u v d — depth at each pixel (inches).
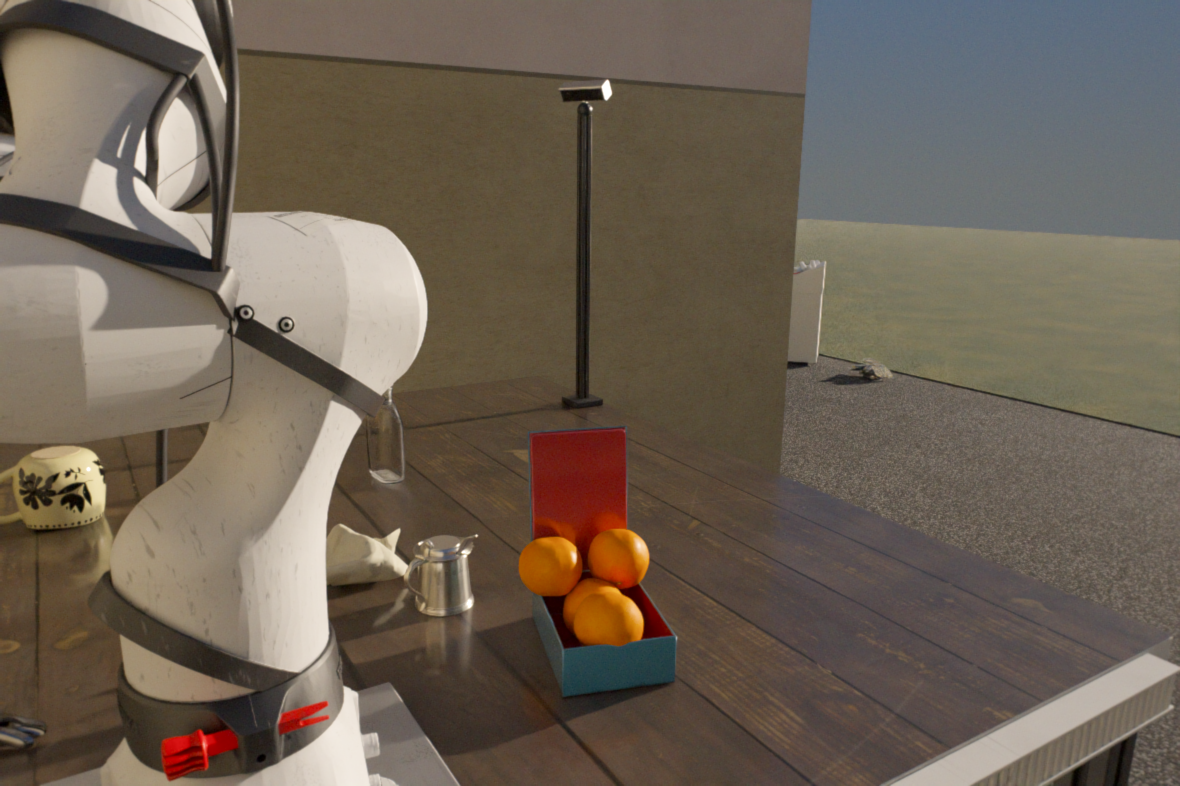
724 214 97.40
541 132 83.28
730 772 25.01
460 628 32.88
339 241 18.10
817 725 27.20
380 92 74.44
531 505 33.09
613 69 85.96
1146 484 136.62
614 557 31.73
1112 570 106.19
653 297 94.63
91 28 17.37
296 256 17.32
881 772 25.06
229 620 17.48
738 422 105.54
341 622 33.26
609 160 87.96
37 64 17.44
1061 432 164.70
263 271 16.79
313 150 72.55
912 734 26.79
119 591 17.69
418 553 33.78
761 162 98.63
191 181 19.50
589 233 62.58
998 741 26.67
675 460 52.76
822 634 32.65
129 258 15.28
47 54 17.42
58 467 41.09
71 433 15.70
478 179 80.90
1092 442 158.51
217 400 16.93
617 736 26.58
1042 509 125.83
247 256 16.74
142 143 17.11
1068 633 32.87
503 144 81.47
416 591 33.25
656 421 98.64
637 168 89.95
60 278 14.69
